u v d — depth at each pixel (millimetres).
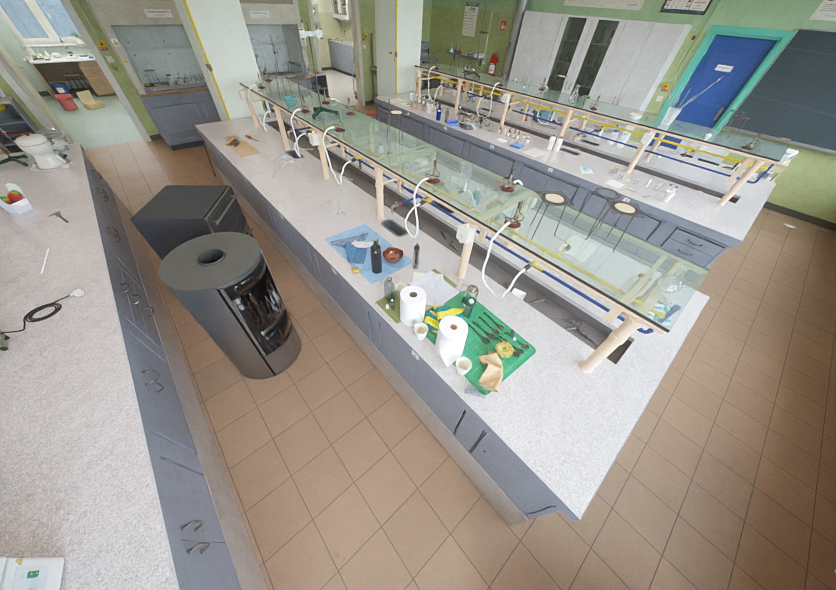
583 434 1299
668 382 2472
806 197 4414
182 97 4946
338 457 1967
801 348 2788
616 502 1860
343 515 1752
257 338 1988
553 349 1608
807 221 4506
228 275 1626
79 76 7279
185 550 1093
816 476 2017
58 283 1784
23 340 1501
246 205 3749
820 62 3819
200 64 3893
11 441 1180
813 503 1904
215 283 1578
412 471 1929
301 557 1616
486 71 7223
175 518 1145
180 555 1009
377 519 1746
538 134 4332
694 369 2573
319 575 1570
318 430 2081
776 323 3000
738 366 2615
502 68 6903
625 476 1965
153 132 5512
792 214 4587
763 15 3988
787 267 3675
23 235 2087
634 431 2175
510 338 1644
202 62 3774
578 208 3391
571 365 1543
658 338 1695
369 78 7566
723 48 4394
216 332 1848
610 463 1222
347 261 2046
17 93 4311
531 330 1694
